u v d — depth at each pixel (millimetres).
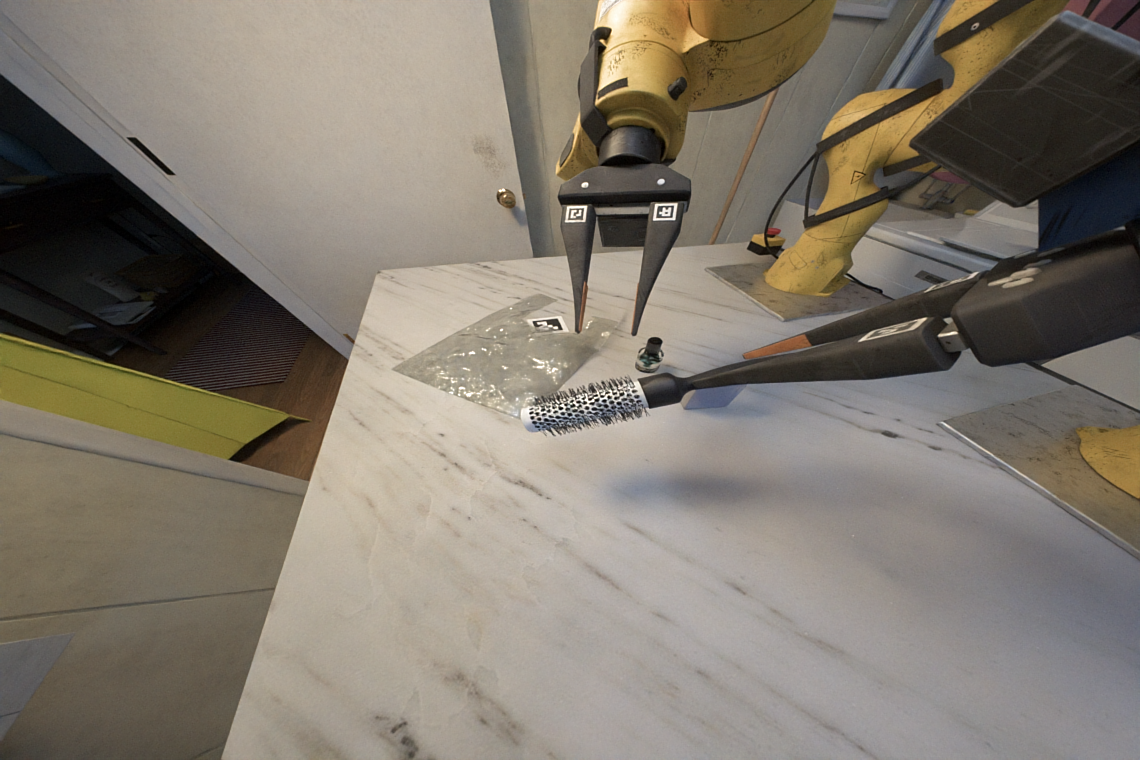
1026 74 78
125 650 473
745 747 211
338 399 435
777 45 206
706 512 332
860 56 1001
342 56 679
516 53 813
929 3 926
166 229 1806
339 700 222
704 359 529
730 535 315
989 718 225
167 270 1774
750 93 241
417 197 952
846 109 477
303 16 623
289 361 1597
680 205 236
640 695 228
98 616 457
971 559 305
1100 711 229
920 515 336
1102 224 93
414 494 336
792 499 346
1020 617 271
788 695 231
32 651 282
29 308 1392
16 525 412
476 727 214
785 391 476
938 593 282
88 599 452
